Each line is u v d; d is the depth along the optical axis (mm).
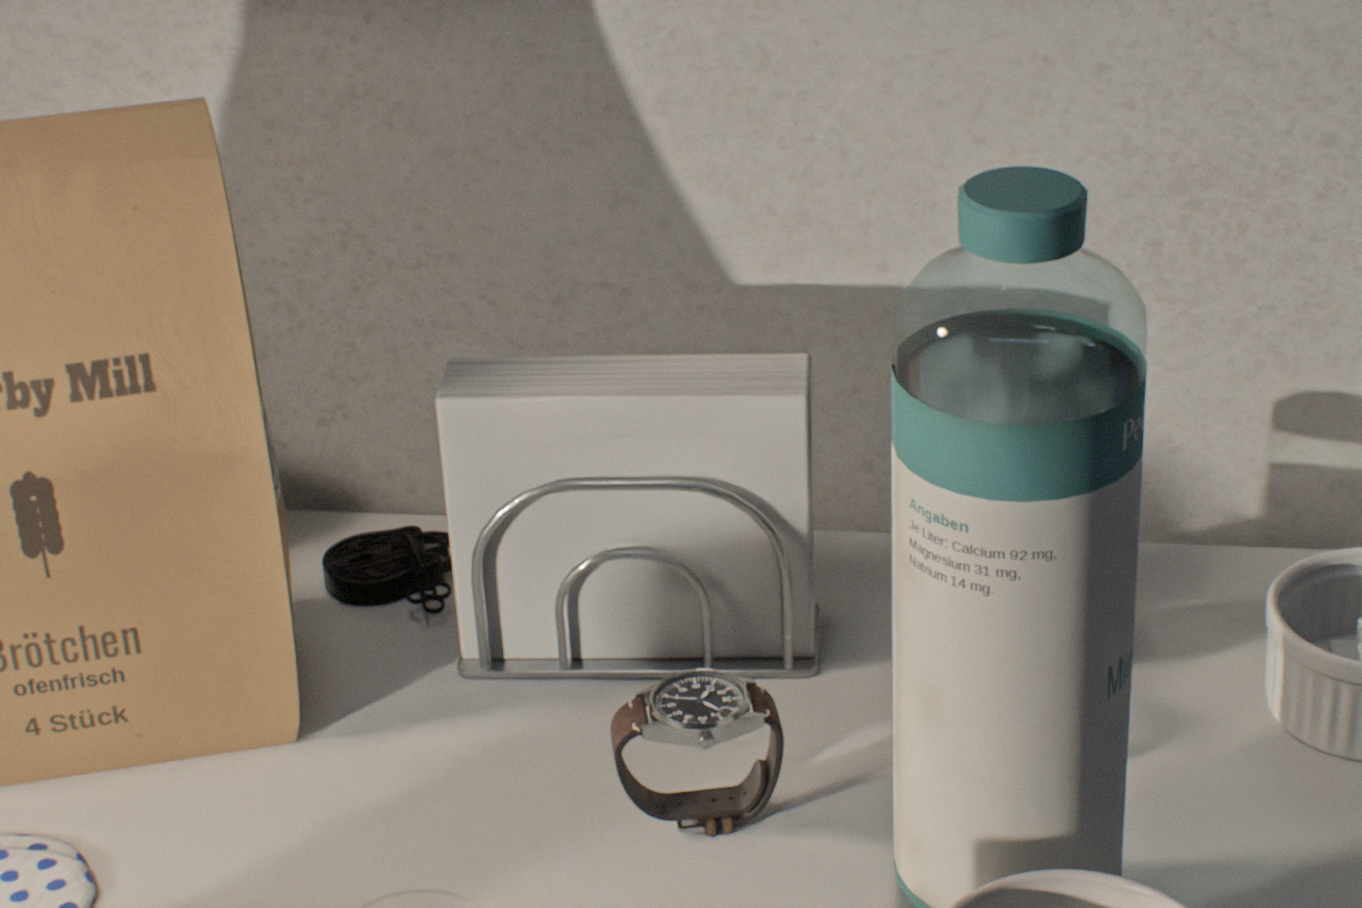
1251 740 1004
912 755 841
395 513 1212
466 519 1035
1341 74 1042
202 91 1118
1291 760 991
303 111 1116
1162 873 934
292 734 1026
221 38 1104
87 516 961
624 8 1072
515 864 954
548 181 1116
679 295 1134
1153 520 1156
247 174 1135
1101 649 807
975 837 836
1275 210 1075
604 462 1019
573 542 1038
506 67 1092
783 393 1001
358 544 1139
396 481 1203
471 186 1122
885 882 936
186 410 955
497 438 1016
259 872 956
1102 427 766
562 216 1123
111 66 1118
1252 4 1033
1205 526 1154
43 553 964
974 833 836
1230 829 955
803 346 1138
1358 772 983
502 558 1043
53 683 990
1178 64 1050
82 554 968
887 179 1093
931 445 776
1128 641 822
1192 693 1034
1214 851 944
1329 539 1148
